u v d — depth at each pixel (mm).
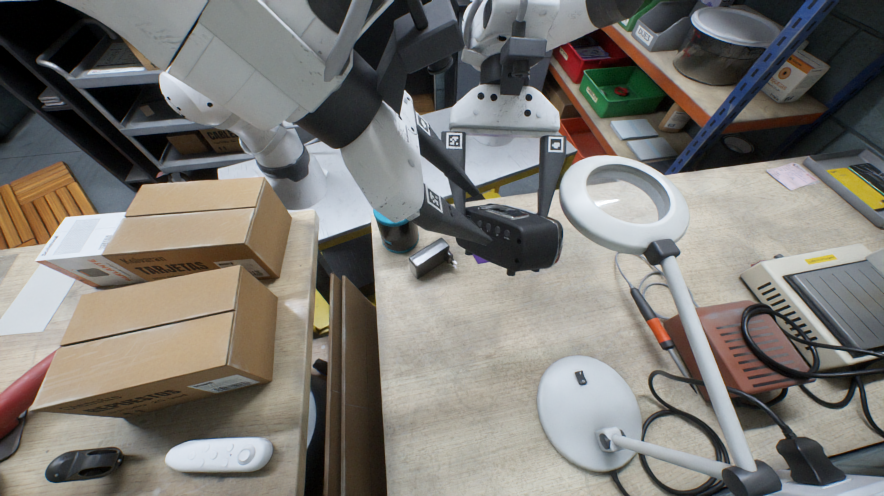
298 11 132
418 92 2352
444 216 233
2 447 412
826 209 784
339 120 183
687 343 547
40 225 1589
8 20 1156
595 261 681
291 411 446
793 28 714
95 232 497
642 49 1159
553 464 476
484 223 352
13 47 1159
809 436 505
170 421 436
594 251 696
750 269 638
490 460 477
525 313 610
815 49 989
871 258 259
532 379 543
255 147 682
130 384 354
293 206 832
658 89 1493
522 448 486
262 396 456
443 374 544
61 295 534
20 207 1656
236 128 618
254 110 158
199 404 448
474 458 478
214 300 413
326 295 852
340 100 177
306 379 479
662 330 546
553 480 465
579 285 648
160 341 381
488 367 552
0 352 481
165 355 373
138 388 361
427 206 218
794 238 730
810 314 554
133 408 413
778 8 1066
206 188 522
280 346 497
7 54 1255
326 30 140
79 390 349
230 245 466
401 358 557
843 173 840
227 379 411
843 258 623
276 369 477
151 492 393
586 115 1537
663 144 1389
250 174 911
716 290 649
